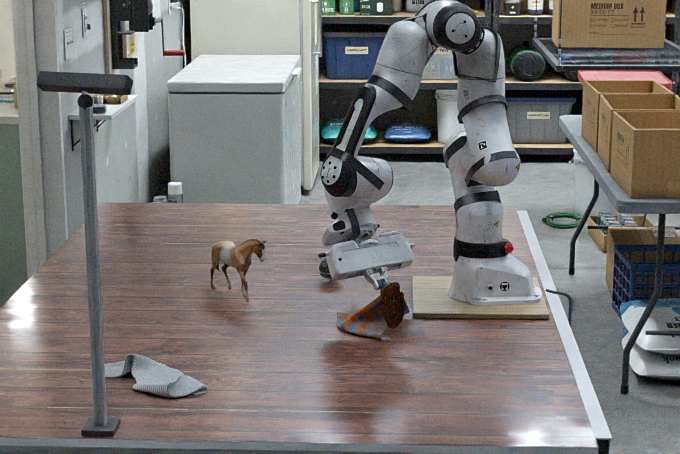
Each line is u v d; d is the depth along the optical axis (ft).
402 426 8.200
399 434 8.079
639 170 15.140
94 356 8.013
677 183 15.169
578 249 22.531
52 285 11.160
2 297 18.177
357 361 9.336
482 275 10.480
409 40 9.982
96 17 18.722
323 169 10.095
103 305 10.616
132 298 10.797
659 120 16.232
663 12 23.494
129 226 13.122
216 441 7.997
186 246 12.376
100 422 8.126
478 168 10.166
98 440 8.032
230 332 9.957
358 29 30.180
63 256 12.048
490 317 10.252
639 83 18.885
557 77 30.031
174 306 10.586
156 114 23.401
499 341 9.742
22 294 10.913
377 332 9.918
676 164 15.119
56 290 11.020
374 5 29.179
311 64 25.982
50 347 9.640
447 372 9.117
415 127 30.248
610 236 20.127
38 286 11.133
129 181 21.106
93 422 8.171
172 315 10.361
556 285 20.479
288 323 10.161
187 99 21.943
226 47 25.890
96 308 7.940
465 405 8.531
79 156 17.794
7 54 31.589
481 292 10.512
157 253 12.139
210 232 12.882
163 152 24.126
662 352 16.214
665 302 17.349
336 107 31.533
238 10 25.712
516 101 29.581
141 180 22.088
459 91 10.300
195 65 23.831
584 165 24.520
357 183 10.051
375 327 10.049
